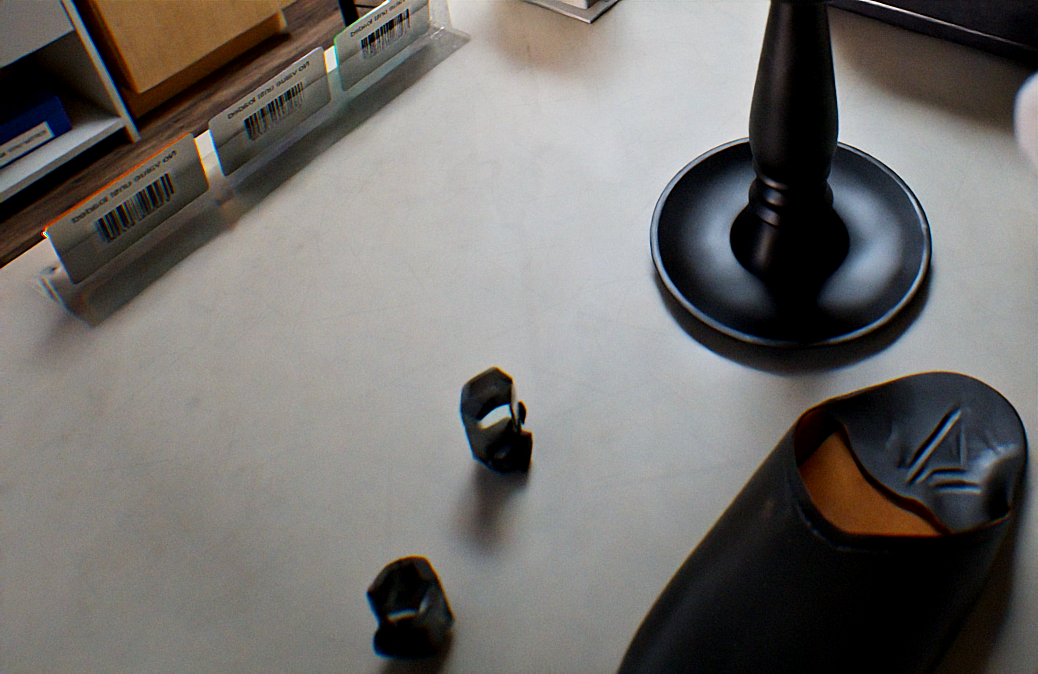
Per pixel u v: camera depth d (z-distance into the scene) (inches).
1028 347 19.29
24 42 67.83
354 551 16.16
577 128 24.99
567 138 24.68
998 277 20.76
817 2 16.52
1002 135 24.53
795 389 18.58
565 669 14.66
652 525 16.45
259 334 19.81
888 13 27.99
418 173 23.69
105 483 17.21
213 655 14.89
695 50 27.74
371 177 23.59
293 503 16.86
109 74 77.45
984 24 26.49
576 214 22.47
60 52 75.28
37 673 14.72
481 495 16.93
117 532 16.48
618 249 21.57
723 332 19.21
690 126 24.99
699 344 19.46
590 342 19.54
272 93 23.49
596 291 20.60
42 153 72.69
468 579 15.76
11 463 17.55
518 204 22.77
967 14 26.60
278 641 15.04
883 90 26.10
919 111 25.36
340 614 15.35
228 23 81.76
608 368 19.03
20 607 15.50
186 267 21.32
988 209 22.42
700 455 17.49
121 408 18.45
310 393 18.66
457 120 25.32
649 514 16.61
